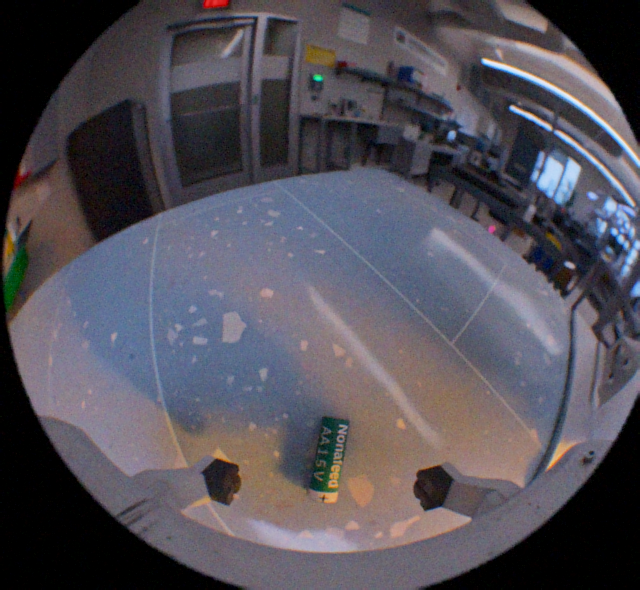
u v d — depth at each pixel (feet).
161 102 3.173
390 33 4.599
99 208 2.474
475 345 0.441
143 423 0.207
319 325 0.460
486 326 0.487
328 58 4.827
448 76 7.787
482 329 0.479
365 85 6.400
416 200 1.074
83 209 2.219
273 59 4.205
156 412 0.239
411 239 0.762
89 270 0.437
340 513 0.169
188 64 2.839
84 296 0.353
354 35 4.329
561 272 4.188
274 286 0.528
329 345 0.426
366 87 6.496
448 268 0.660
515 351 0.419
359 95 6.664
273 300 0.495
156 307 0.418
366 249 0.681
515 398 0.314
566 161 10.266
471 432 0.275
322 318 0.474
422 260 0.674
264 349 0.400
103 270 0.458
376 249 0.688
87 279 0.405
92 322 0.309
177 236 0.641
